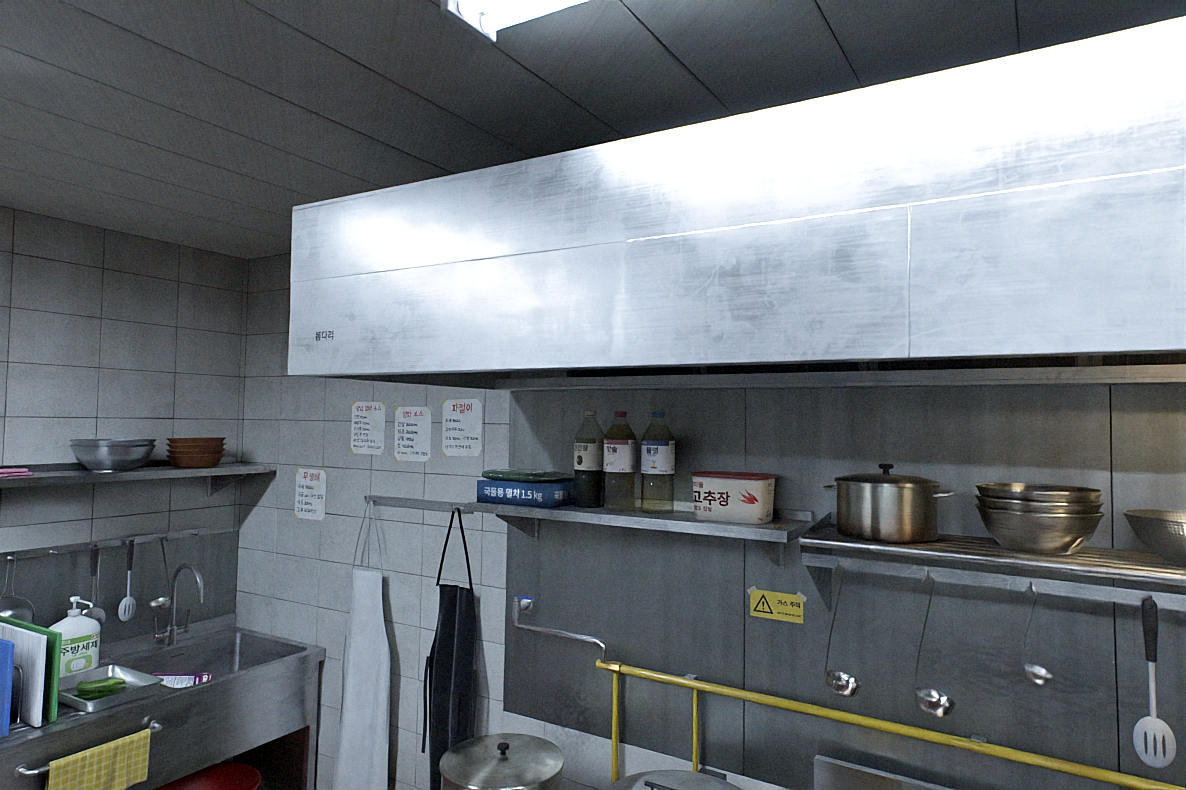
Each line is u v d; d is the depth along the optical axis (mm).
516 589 2742
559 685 2629
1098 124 1082
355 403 3222
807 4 1367
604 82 1684
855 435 2149
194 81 1729
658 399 2477
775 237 1316
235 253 3520
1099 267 1073
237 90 1769
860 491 1864
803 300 1285
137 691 2654
